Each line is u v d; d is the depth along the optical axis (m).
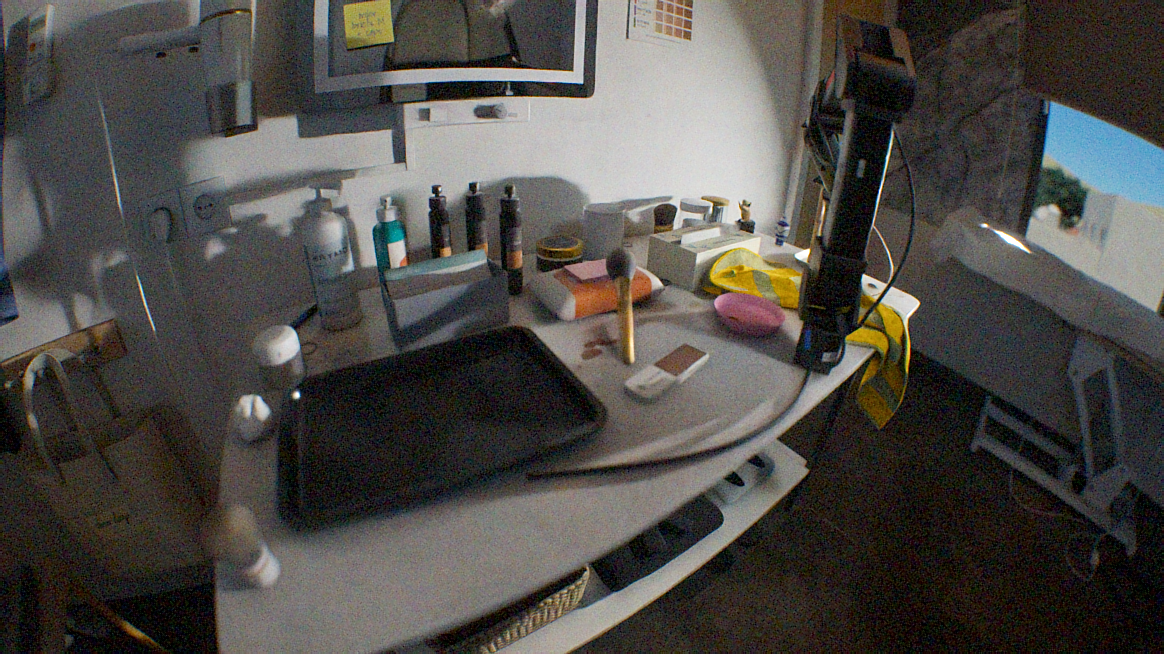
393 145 0.627
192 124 0.407
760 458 1.046
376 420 0.391
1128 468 0.585
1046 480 0.930
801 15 1.045
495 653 0.600
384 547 0.267
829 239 0.451
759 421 0.419
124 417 0.441
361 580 0.238
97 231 0.346
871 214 0.411
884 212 1.877
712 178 1.096
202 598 0.629
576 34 0.689
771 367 0.512
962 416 1.446
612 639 0.794
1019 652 0.472
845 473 1.241
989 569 0.759
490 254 0.820
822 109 0.549
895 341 0.576
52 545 0.305
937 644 0.618
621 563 0.735
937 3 1.212
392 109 0.599
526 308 0.635
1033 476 0.989
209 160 0.448
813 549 0.986
